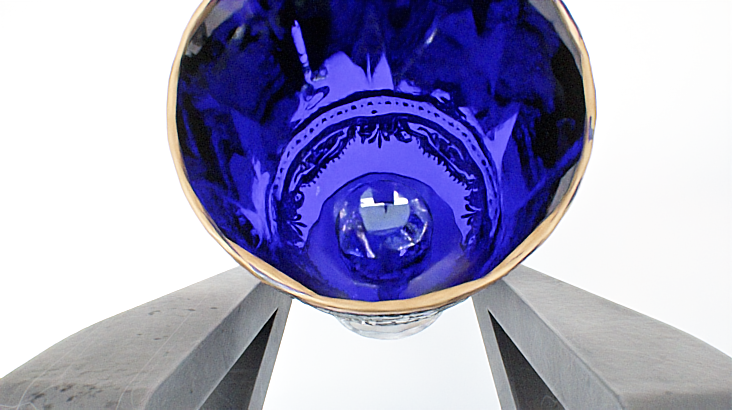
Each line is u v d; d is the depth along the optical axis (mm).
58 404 72
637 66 226
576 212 215
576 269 211
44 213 222
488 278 66
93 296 215
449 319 209
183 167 71
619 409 71
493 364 127
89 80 232
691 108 222
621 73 226
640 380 76
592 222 214
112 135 227
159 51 234
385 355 207
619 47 228
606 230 214
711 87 224
